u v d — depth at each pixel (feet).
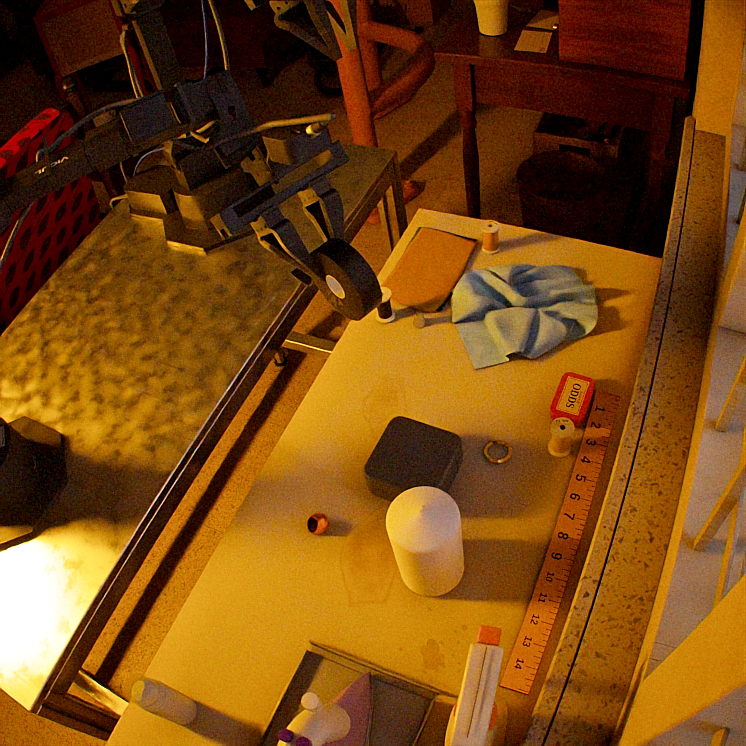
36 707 2.124
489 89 5.061
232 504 5.477
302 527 2.513
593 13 4.128
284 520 2.540
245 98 9.848
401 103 8.985
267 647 2.234
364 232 7.369
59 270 3.674
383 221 4.242
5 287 5.015
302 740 1.580
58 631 2.296
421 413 2.759
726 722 0.805
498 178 7.677
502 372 2.831
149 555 5.267
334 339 6.449
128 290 3.450
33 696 2.127
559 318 2.926
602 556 1.805
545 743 1.509
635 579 1.745
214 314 3.233
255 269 3.394
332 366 2.991
